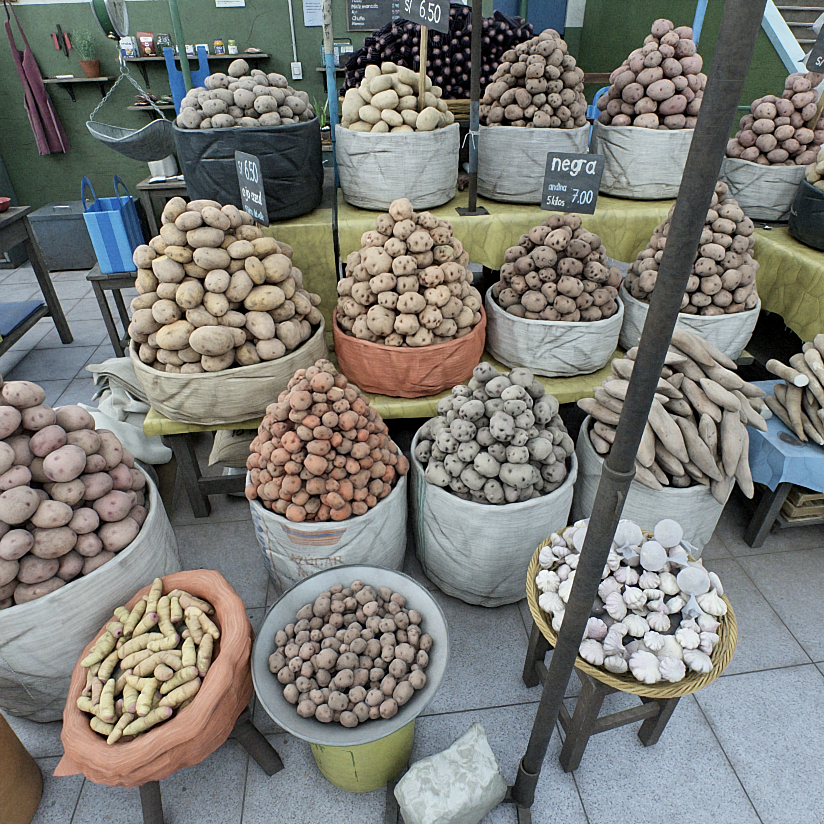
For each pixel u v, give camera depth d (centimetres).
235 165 187.3
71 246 427.6
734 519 203.1
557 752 136.6
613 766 133.6
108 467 135.7
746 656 157.3
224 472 222.3
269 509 154.4
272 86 199.0
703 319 185.1
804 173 234.0
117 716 108.3
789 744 136.7
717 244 180.6
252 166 168.0
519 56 210.8
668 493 150.5
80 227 420.6
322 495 143.7
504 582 162.0
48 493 125.2
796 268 210.9
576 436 247.3
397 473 164.2
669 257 56.2
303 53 422.2
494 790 118.3
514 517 146.7
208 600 123.6
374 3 408.7
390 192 207.8
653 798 127.5
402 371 174.9
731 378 147.5
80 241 426.3
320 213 216.6
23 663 123.3
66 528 121.6
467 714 144.9
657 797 127.7
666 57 206.3
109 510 127.8
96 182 455.1
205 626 116.0
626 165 221.2
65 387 287.2
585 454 168.0
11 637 118.4
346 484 143.5
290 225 203.3
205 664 110.3
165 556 144.6
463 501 147.7
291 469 139.9
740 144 244.8
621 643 103.1
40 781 129.2
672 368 163.6
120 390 222.8
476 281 326.1
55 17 390.6
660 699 127.3
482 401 154.3
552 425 158.9
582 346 184.3
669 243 55.8
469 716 144.5
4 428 114.9
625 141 217.4
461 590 168.8
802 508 180.0
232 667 108.3
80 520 123.0
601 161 182.6
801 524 183.8
